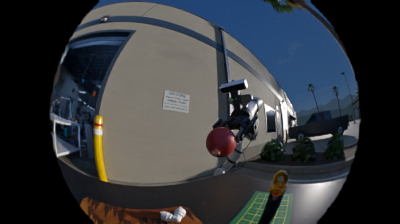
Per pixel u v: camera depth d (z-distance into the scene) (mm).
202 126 1965
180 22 2048
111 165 886
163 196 201
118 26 957
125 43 1170
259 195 192
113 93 1087
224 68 2692
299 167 1101
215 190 264
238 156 672
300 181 788
